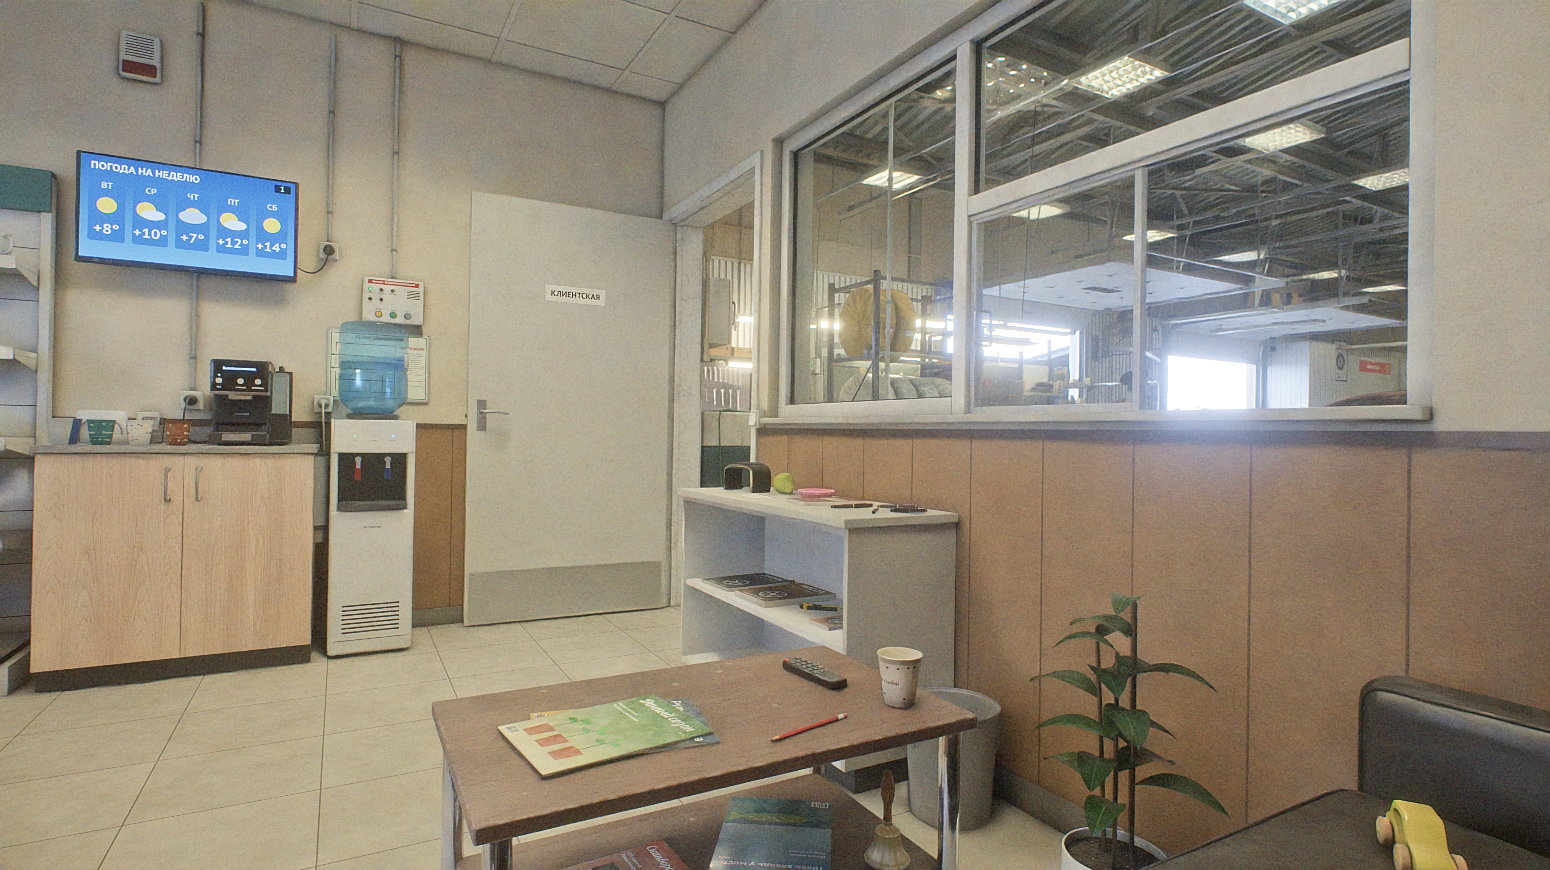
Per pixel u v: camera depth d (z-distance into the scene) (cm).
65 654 265.9
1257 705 145.3
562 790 104.6
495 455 368.7
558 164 394.5
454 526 370.5
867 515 206.2
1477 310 118.1
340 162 346.6
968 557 212.6
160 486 278.5
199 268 313.6
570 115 397.5
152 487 277.4
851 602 198.9
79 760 213.6
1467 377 119.0
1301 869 90.2
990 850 174.7
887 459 244.8
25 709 250.7
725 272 1063.8
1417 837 90.4
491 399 367.9
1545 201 111.6
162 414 315.6
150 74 309.3
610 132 407.9
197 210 313.2
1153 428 164.9
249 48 329.8
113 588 272.1
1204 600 154.5
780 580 286.9
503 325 370.3
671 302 414.4
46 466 263.3
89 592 268.9
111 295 307.5
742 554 304.7
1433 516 122.4
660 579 406.9
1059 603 185.5
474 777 108.1
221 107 325.0
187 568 282.5
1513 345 114.4
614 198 409.1
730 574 302.2
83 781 201.1
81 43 302.8
